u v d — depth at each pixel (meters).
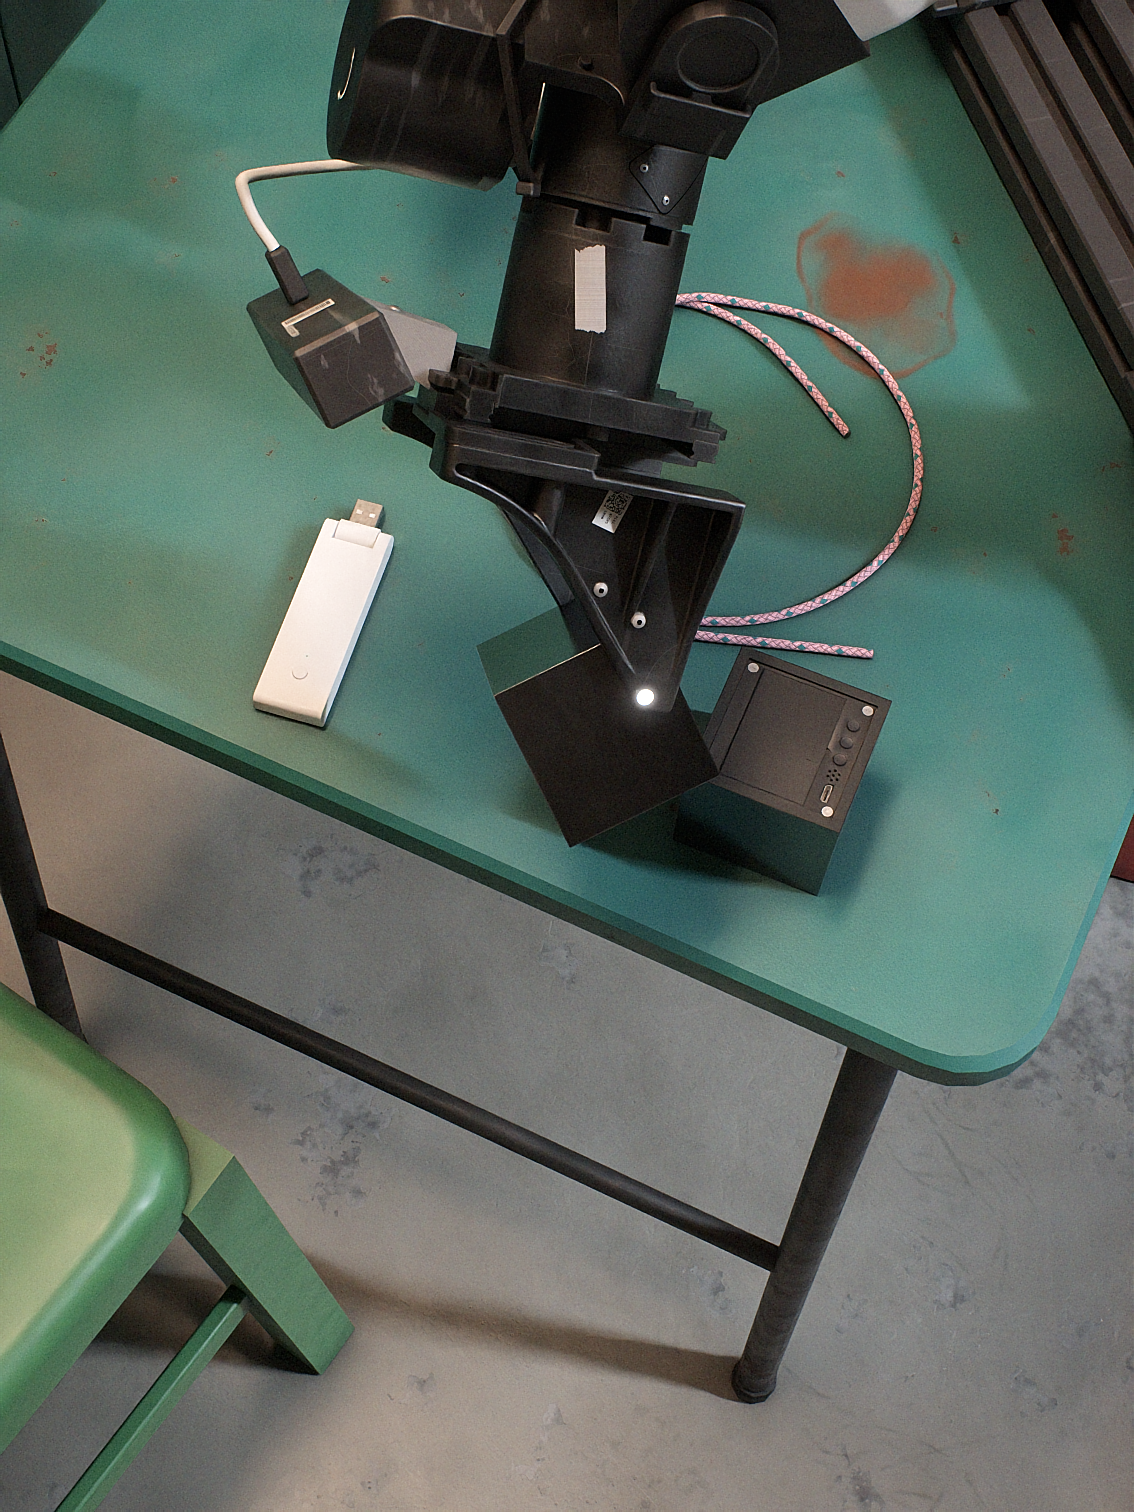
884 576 0.949
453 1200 1.549
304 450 0.967
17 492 0.950
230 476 0.959
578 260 0.703
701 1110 1.587
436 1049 1.600
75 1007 1.508
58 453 0.961
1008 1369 1.511
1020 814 0.899
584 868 0.879
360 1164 1.559
